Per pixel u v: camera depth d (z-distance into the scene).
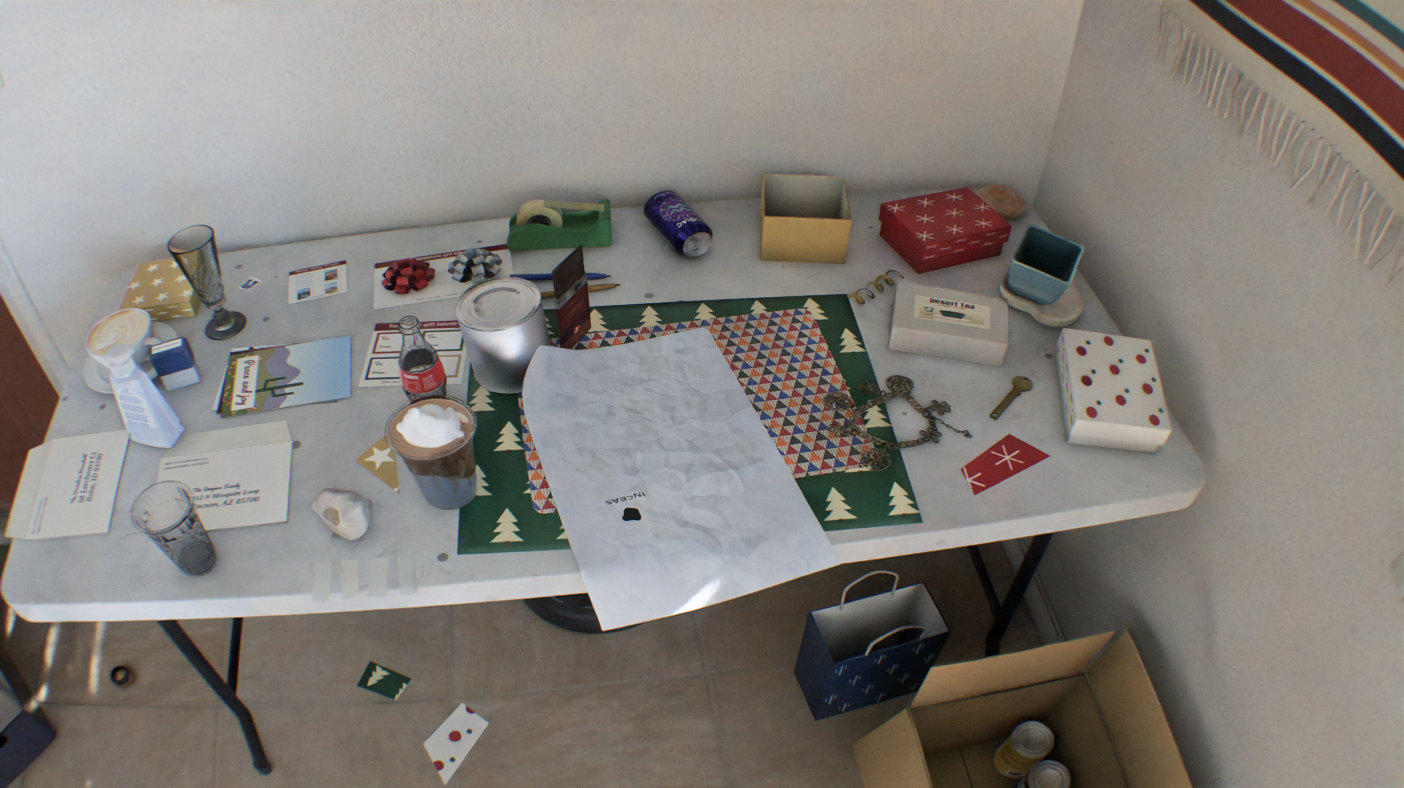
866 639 1.689
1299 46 0.850
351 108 1.301
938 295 1.286
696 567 1.029
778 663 1.734
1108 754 1.332
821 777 1.566
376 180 1.406
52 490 1.066
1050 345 1.284
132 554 1.008
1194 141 1.121
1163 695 1.326
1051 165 1.537
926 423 1.178
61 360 1.537
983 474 1.120
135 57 1.149
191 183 1.338
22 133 1.186
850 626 1.624
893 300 1.345
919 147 1.509
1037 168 1.569
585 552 1.035
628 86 1.354
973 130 1.493
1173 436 1.164
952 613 1.808
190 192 1.350
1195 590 1.240
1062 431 1.170
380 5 1.182
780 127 1.447
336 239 1.445
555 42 1.278
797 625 1.793
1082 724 1.424
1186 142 1.140
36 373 1.564
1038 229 1.297
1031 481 1.112
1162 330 1.280
